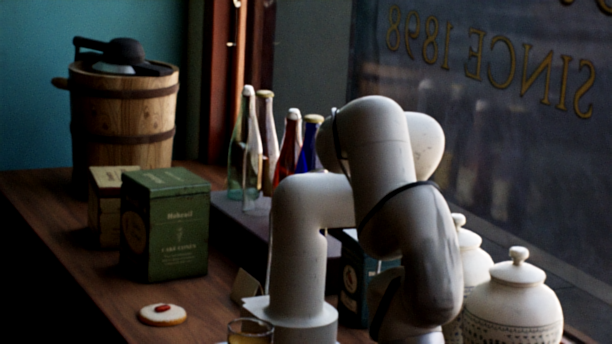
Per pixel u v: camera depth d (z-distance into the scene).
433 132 1.705
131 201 2.269
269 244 1.925
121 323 2.066
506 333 1.670
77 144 2.700
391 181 1.563
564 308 5.002
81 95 2.657
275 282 1.881
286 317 1.878
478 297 1.704
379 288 1.542
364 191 1.571
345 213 1.860
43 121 3.025
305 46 3.148
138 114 2.648
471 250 1.829
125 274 2.289
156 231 2.229
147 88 2.640
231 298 2.199
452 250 1.520
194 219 2.262
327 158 1.675
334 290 2.236
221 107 3.028
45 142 3.039
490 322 1.678
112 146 2.658
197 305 2.160
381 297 1.538
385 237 1.543
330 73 3.195
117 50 2.679
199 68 3.055
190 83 3.116
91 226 2.486
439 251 1.507
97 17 3.016
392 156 1.572
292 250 1.852
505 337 1.671
